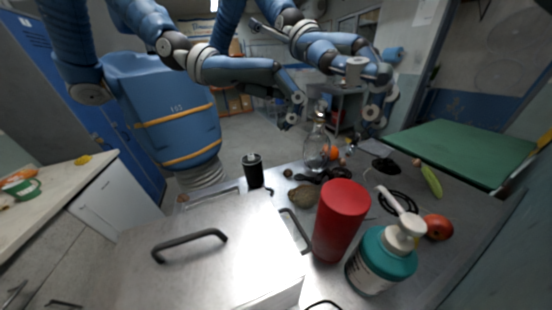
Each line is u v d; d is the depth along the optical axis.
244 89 0.346
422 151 0.670
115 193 0.895
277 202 0.515
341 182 0.239
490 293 0.139
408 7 1.503
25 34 0.630
